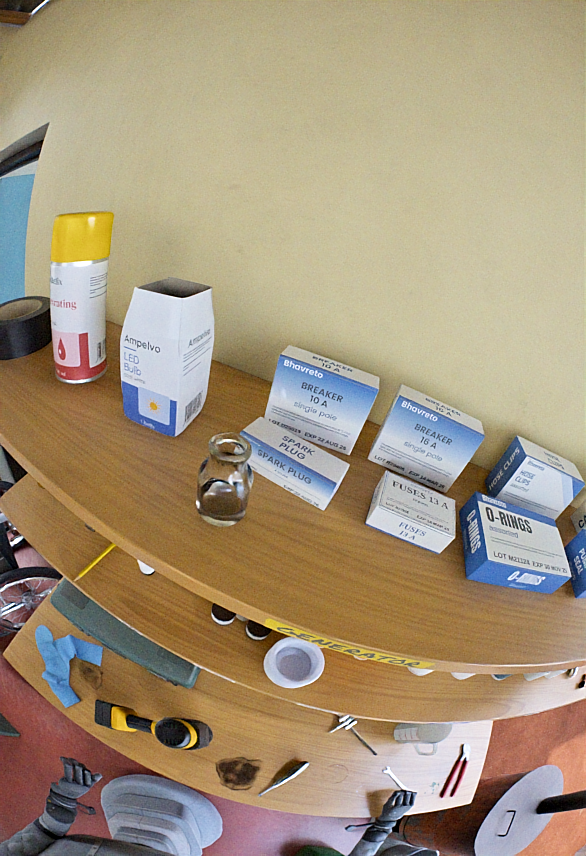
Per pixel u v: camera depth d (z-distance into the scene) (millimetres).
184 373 238
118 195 323
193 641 382
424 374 328
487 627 169
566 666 129
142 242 350
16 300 314
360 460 305
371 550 219
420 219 254
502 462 300
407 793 271
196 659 358
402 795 267
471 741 439
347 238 286
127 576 436
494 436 331
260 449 246
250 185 283
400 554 221
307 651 393
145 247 353
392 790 315
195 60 194
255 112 234
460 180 219
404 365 331
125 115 253
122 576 432
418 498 241
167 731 332
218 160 275
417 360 324
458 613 180
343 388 274
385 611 177
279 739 484
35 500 472
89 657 524
